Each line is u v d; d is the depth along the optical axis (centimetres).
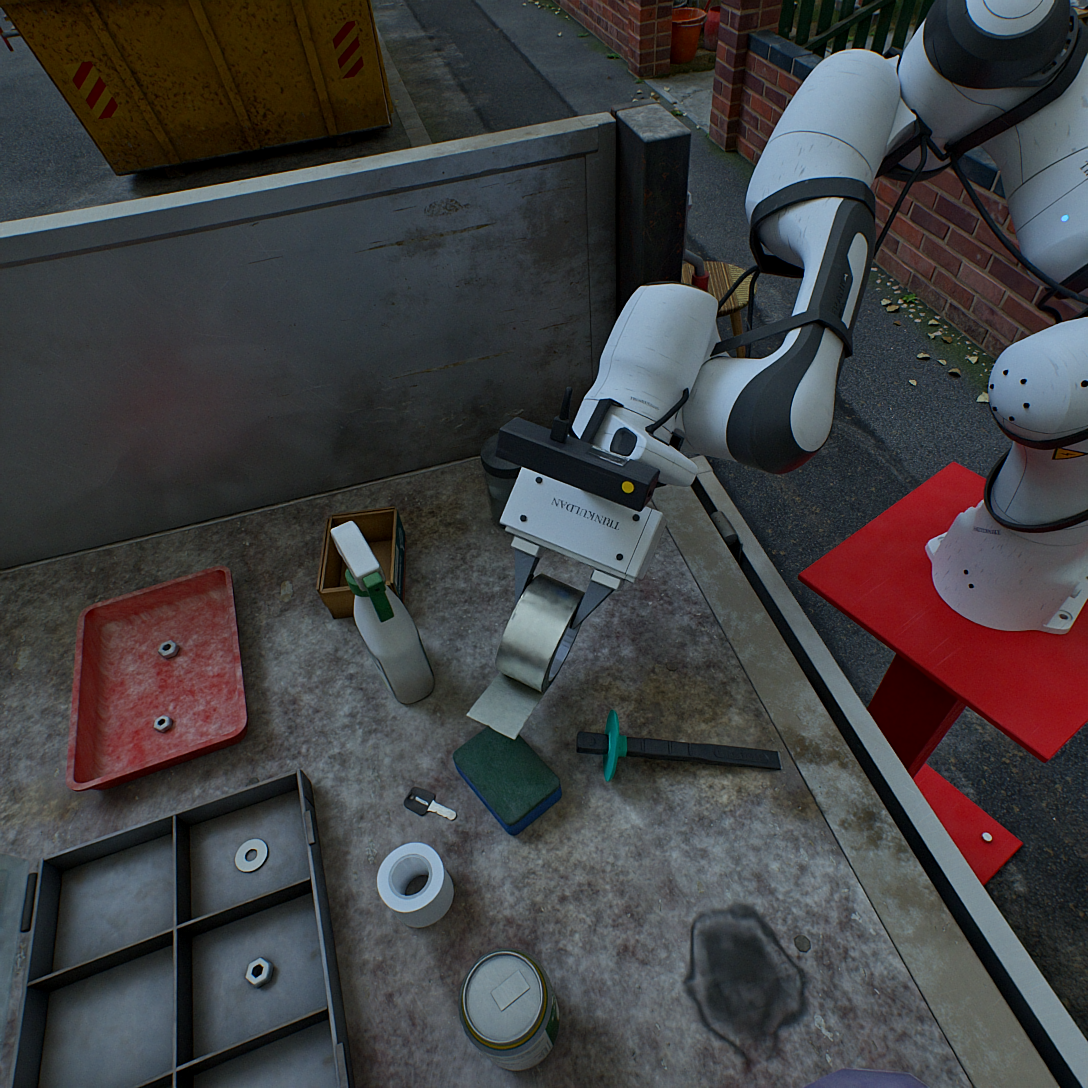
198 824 70.9
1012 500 79.4
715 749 70.4
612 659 80.1
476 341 90.1
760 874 64.3
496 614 85.4
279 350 84.1
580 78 488.0
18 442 83.9
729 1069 55.4
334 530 65.5
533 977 50.6
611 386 64.0
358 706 78.7
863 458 229.5
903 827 70.4
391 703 78.7
